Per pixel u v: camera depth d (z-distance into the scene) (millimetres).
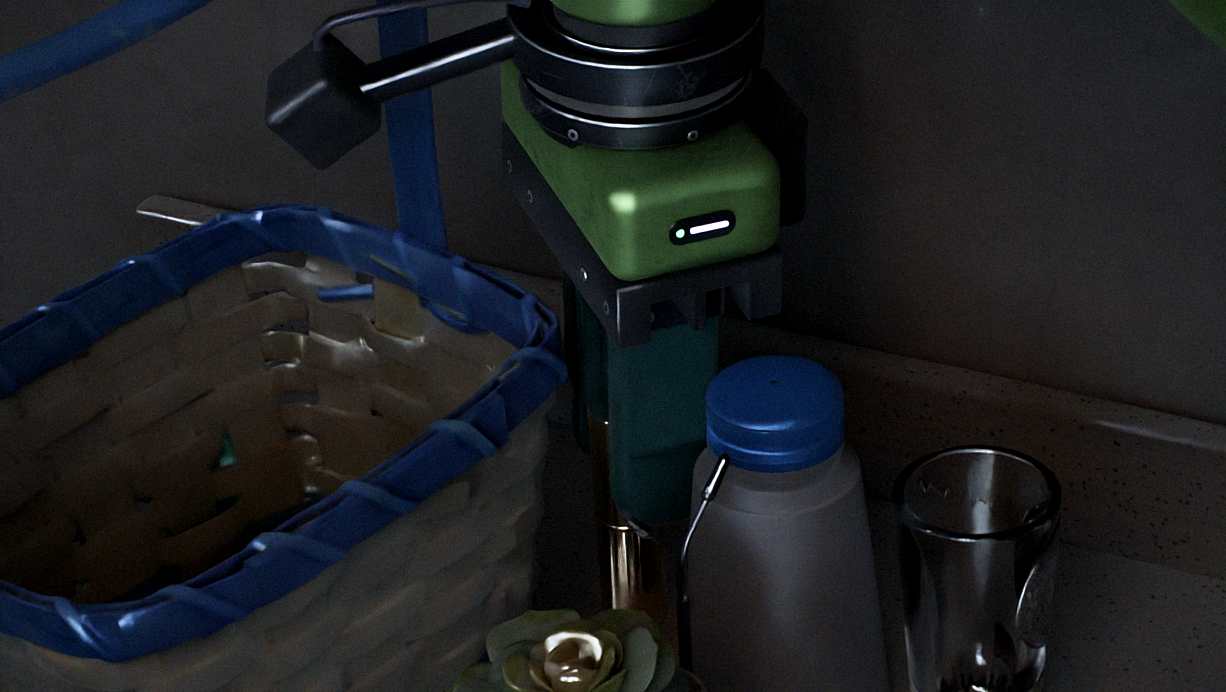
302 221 949
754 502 869
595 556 996
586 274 869
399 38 896
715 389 871
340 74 844
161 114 1101
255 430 971
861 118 961
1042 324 967
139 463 944
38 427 921
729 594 882
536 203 900
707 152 844
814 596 878
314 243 951
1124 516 967
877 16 940
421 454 827
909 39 939
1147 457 952
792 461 862
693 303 858
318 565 810
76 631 785
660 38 837
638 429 903
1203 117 904
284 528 806
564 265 887
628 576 949
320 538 806
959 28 929
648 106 838
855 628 891
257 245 957
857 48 949
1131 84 910
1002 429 973
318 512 812
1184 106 905
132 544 940
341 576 830
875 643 903
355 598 839
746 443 861
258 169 1092
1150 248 934
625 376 891
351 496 813
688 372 898
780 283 864
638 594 952
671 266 847
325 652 837
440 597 867
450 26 1020
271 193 1095
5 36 1119
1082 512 974
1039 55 920
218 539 960
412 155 910
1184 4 499
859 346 998
